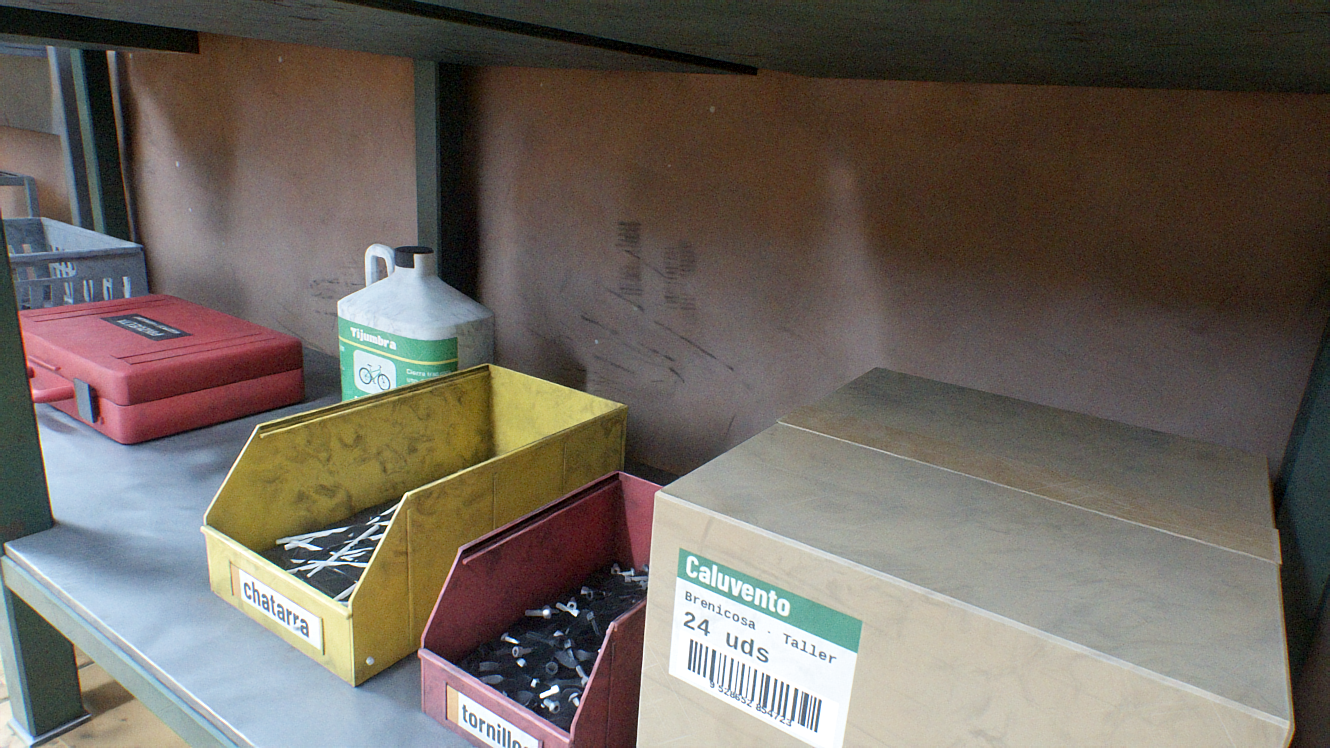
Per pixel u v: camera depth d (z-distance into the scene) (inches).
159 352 43.34
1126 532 18.22
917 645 15.61
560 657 25.61
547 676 24.75
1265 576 16.75
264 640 27.33
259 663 26.22
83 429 42.68
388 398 34.20
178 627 27.69
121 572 30.56
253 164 60.15
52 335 44.88
